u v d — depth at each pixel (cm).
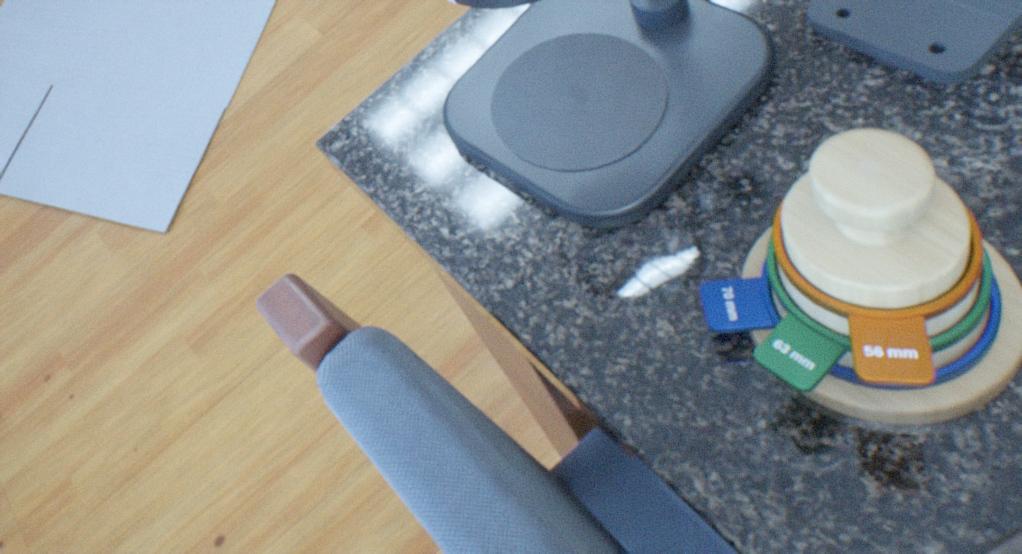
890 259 35.1
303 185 151.2
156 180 165.2
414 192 55.1
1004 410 37.3
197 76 175.1
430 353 126.5
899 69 46.3
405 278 134.2
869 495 37.8
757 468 40.0
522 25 56.3
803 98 47.7
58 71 194.8
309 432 128.3
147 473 136.1
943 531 36.2
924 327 34.8
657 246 47.0
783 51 49.5
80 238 167.3
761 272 42.3
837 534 37.6
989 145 42.7
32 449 147.5
